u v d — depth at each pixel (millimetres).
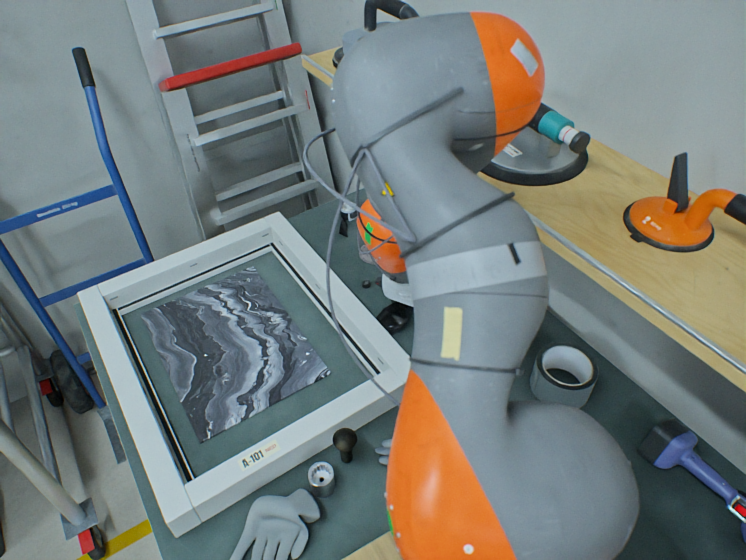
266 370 1119
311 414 978
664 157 852
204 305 1254
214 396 1079
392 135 518
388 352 1071
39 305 1636
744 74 711
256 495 938
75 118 1644
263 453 928
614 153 913
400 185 522
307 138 1753
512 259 503
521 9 973
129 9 1459
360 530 891
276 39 1690
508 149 887
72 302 1999
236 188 1786
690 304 672
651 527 880
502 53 524
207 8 1667
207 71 1485
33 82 1531
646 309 677
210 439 1016
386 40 528
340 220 1463
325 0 1536
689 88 778
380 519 903
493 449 479
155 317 1233
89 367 2212
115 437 1978
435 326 518
